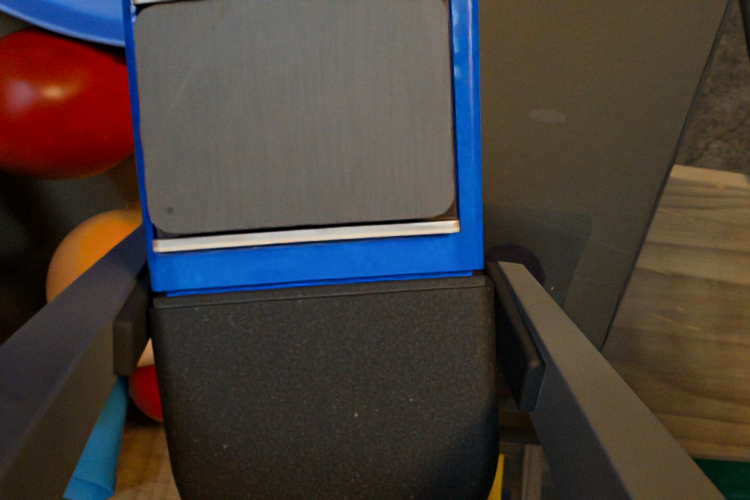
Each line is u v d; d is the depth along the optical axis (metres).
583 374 0.082
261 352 0.082
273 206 0.074
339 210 0.076
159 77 0.069
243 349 0.082
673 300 0.737
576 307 0.430
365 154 0.075
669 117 0.300
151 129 0.070
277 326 0.082
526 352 0.088
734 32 1.272
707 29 0.261
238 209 0.074
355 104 0.074
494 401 0.089
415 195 0.077
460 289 0.085
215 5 0.069
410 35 0.073
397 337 0.085
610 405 0.077
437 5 0.073
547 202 0.352
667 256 0.760
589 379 0.081
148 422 0.553
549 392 0.085
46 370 0.060
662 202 0.790
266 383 0.083
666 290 0.741
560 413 0.080
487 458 0.090
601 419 0.073
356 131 0.074
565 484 0.077
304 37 0.071
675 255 0.761
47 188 0.355
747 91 1.388
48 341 0.065
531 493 2.438
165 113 0.070
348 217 0.076
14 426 0.052
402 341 0.085
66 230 0.386
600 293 0.416
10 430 0.052
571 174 0.334
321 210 0.075
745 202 0.802
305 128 0.073
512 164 0.330
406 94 0.074
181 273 0.079
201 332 0.081
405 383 0.086
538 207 0.355
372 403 0.086
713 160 1.559
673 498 0.063
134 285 0.083
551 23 0.264
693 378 0.700
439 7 0.073
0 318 0.329
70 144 0.238
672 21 0.259
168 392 0.082
